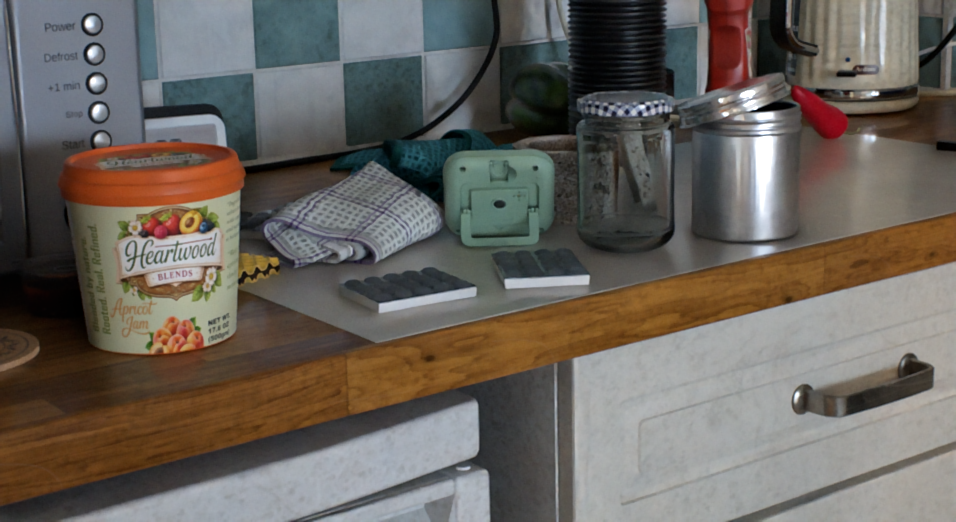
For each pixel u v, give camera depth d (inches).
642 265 46.69
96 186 38.01
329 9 65.10
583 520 45.73
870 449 53.13
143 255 38.36
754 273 47.20
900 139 66.60
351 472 40.56
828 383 51.29
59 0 44.31
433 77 68.76
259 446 40.24
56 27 44.36
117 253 38.42
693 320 45.98
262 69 63.79
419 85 68.39
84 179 38.27
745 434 49.30
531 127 67.29
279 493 39.23
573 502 45.55
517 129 68.52
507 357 41.99
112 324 39.09
